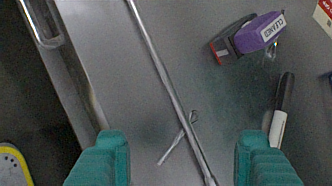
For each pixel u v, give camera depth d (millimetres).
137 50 402
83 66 375
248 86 469
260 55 481
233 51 419
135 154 395
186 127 407
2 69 1155
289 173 220
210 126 440
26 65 1189
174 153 417
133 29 401
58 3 366
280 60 497
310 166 514
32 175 1181
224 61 434
